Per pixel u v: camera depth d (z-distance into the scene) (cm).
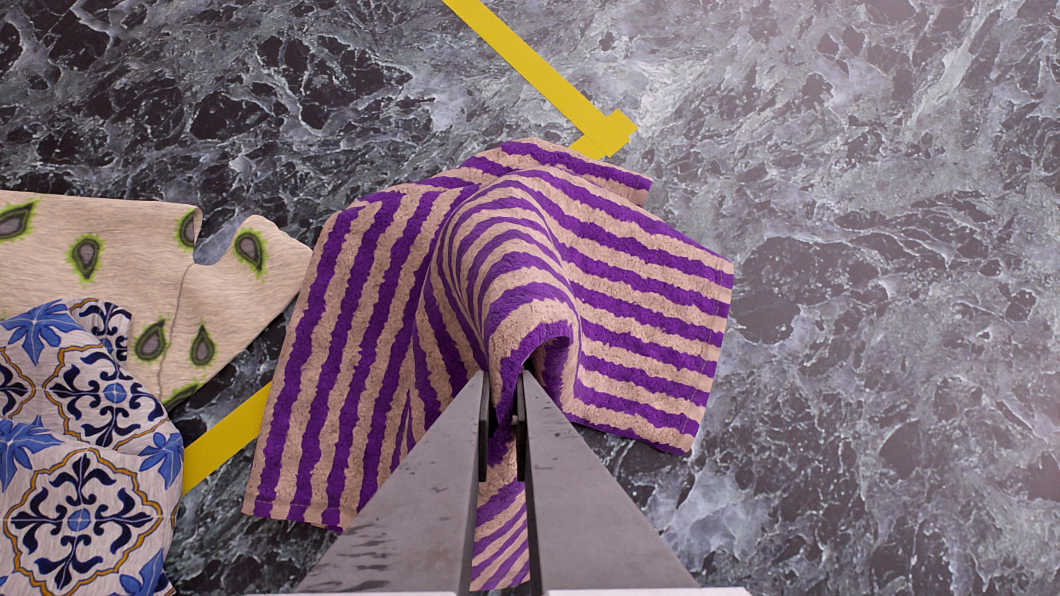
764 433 30.1
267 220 32.5
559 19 38.6
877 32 38.6
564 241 28.5
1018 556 28.3
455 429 11.8
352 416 29.2
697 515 28.8
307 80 36.8
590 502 9.2
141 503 26.2
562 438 11.5
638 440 29.9
